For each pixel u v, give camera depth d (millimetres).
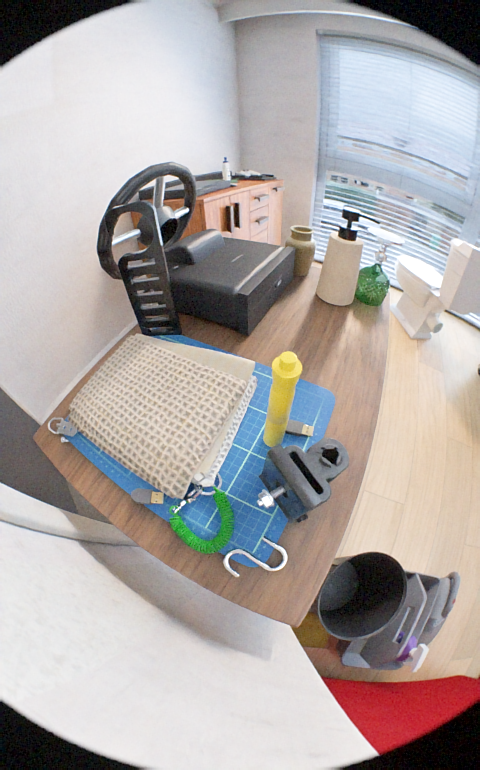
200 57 469
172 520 195
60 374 961
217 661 112
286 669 122
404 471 796
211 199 777
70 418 258
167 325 347
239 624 225
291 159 1251
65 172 530
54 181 517
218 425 241
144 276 1227
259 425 268
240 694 69
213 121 951
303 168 1274
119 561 244
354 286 382
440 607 368
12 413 624
